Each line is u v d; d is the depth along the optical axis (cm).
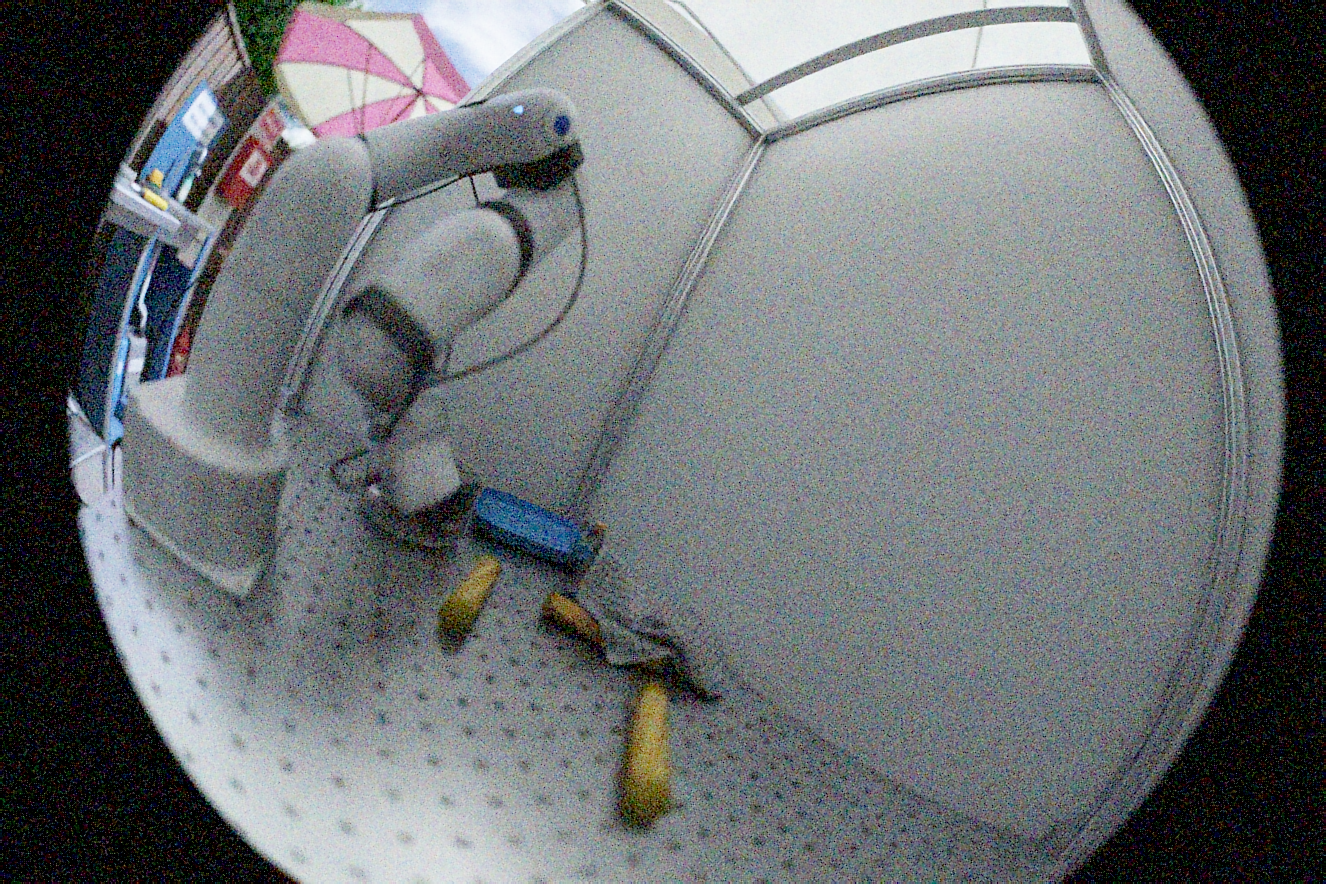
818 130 69.4
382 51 112.4
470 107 25.2
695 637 31.4
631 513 60.9
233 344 10.2
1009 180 31.0
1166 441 11.9
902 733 20.7
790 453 43.9
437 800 8.0
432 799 7.9
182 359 60.9
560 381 67.1
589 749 17.0
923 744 18.8
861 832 12.0
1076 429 20.4
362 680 12.3
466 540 39.2
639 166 67.9
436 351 21.6
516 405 63.0
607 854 8.9
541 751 15.1
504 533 43.1
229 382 10.4
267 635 9.2
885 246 44.6
